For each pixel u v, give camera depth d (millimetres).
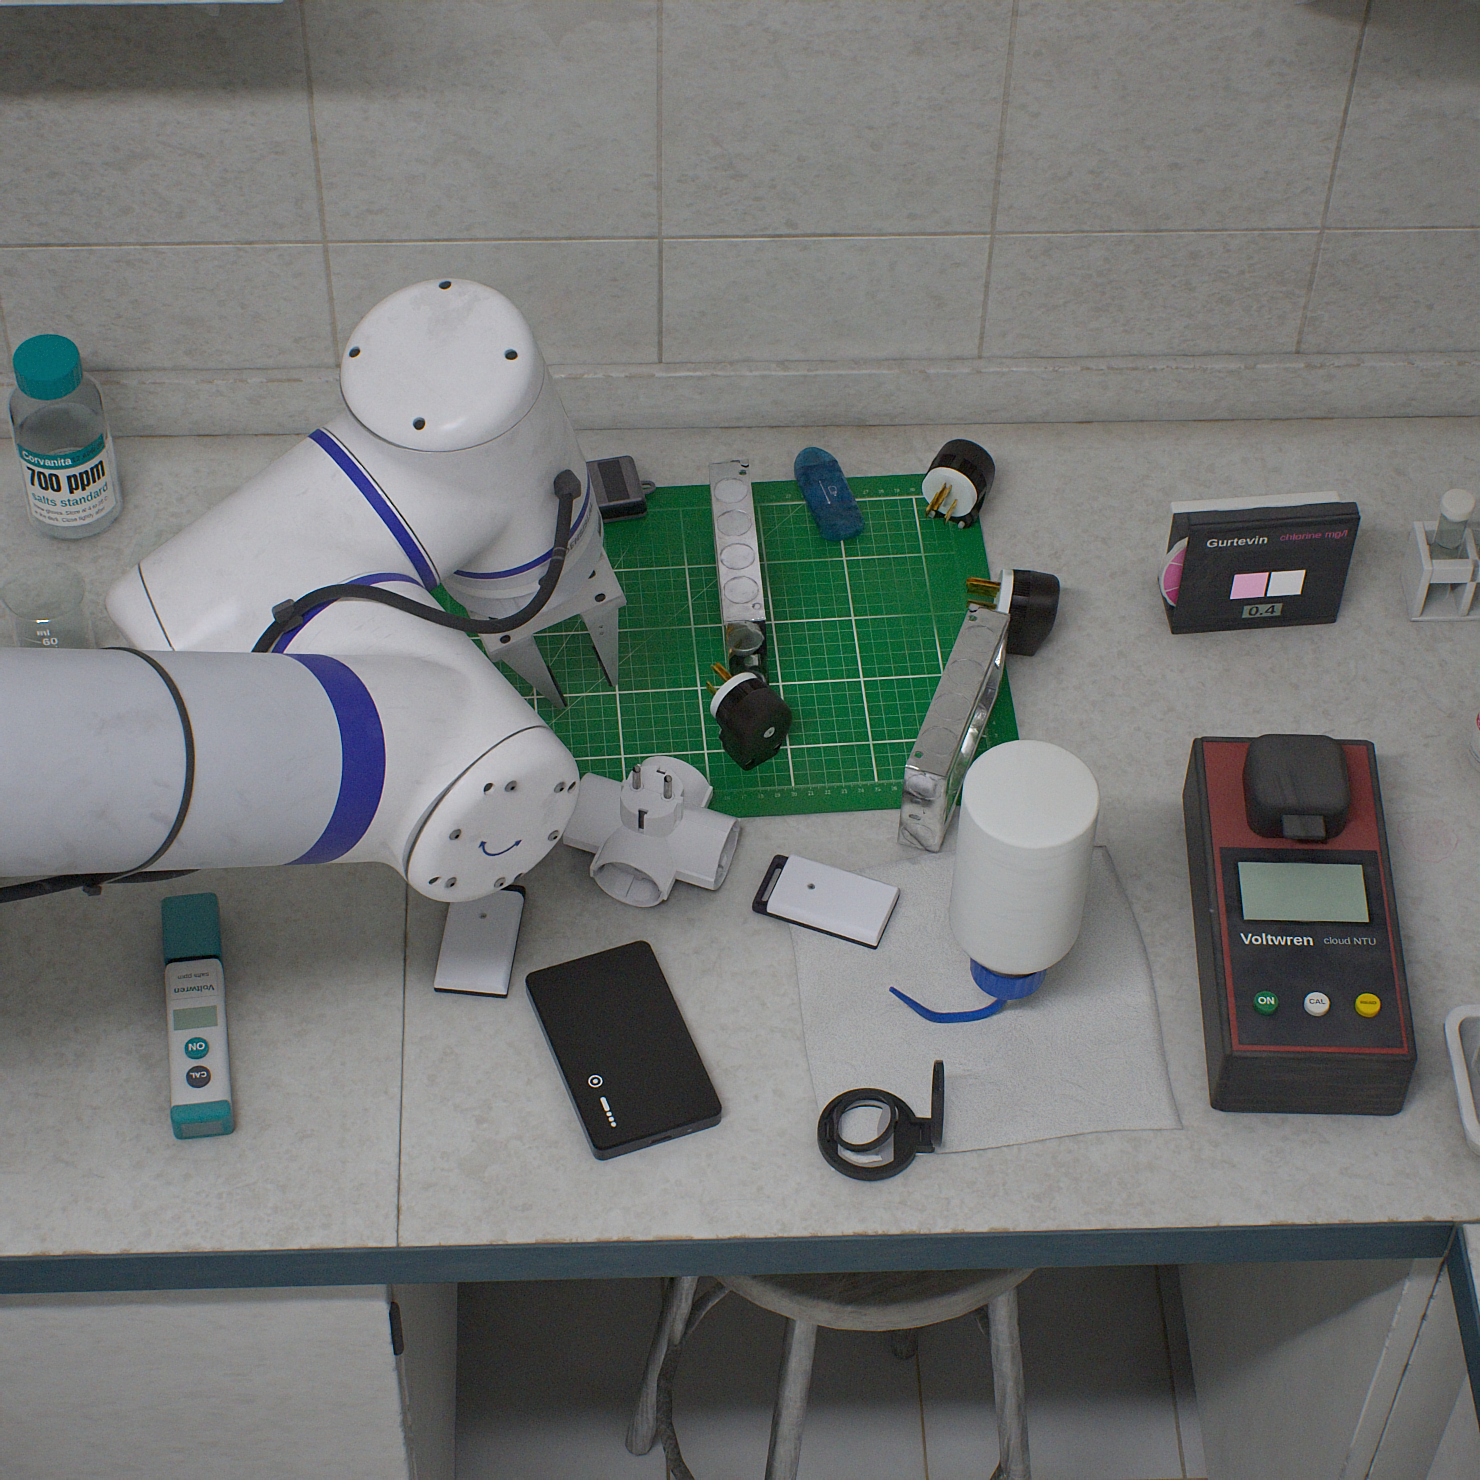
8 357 2146
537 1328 2772
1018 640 2064
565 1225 1819
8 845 1396
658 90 1999
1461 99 2028
